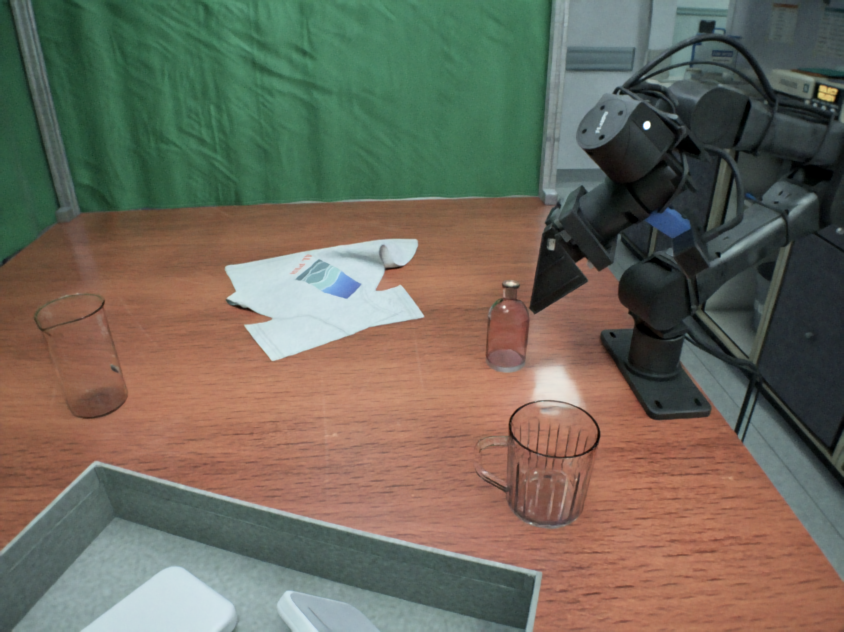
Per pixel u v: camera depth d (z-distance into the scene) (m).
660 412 0.667
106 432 0.663
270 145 1.294
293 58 1.218
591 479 0.593
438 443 0.645
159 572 0.404
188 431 0.665
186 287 0.985
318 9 1.166
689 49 3.944
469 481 0.594
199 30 1.175
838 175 0.663
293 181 1.340
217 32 1.173
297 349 0.809
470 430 0.663
